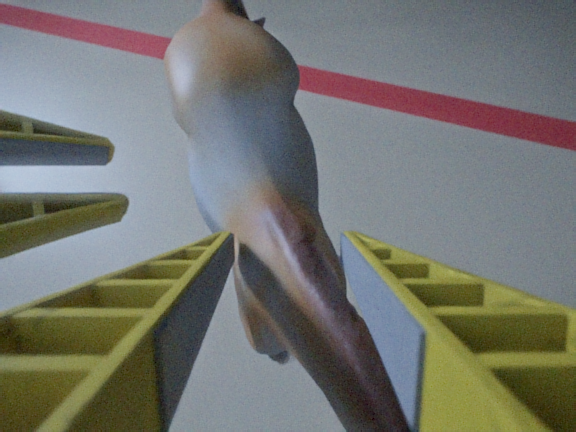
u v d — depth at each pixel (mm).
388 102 443
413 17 498
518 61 453
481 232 369
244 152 124
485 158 403
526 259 355
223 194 126
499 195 384
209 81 124
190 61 128
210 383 332
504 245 362
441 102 437
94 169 437
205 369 337
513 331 54
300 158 135
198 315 69
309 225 117
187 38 135
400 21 496
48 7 566
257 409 320
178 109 128
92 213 113
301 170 134
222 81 123
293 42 496
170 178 423
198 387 331
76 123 468
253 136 125
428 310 54
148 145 445
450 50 469
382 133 426
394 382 60
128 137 452
